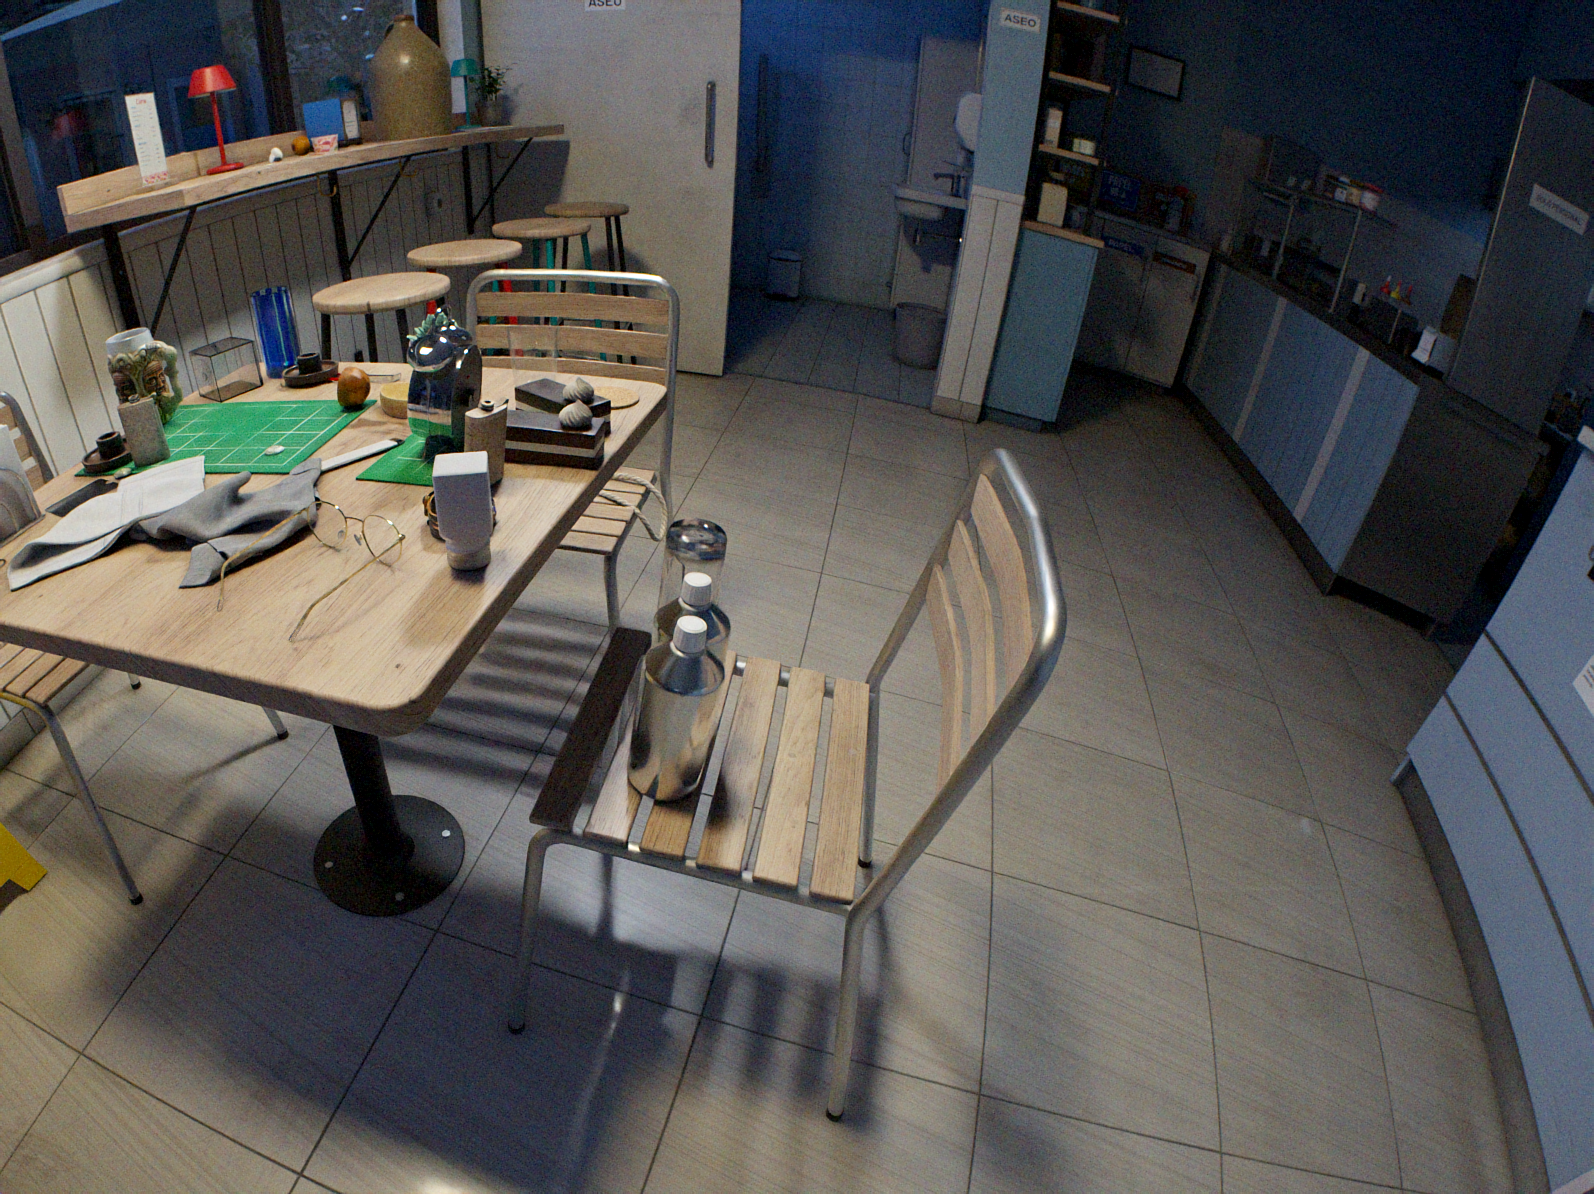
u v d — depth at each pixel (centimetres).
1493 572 239.9
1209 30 213.5
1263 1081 101.2
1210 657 178.7
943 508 231.2
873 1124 106.3
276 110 183.9
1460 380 130.0
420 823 148.0
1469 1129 84.6
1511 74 126.2
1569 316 94.3
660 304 133.6
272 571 71.4
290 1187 103.8
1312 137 221.8
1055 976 119.7
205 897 138.9
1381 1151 87.7
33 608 71.1
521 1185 103.7
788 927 130.1
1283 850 133.2
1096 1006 115.1
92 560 76.7
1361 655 181.8
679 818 89.9
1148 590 200.8
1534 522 187.2
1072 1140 100.6
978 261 240.3
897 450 262.2
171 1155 106.6
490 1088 113.7
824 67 325.8
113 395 163.8
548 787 93.1
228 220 174.1
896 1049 113.9
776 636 184.3
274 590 69.0
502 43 236.0
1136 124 273.3
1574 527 76.5
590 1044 117.9
